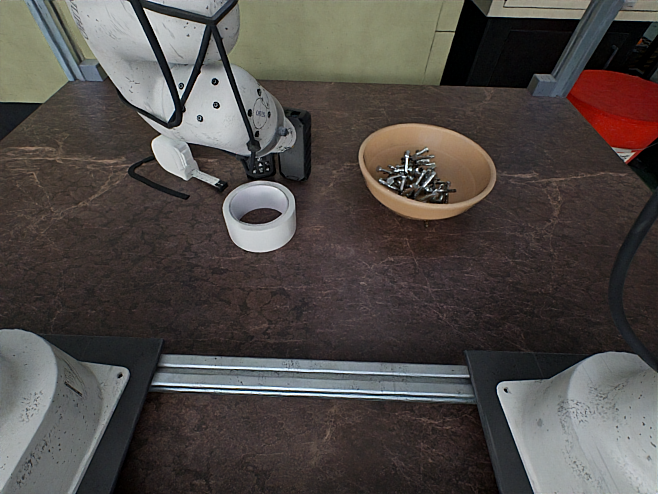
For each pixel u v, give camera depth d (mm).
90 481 265
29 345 259
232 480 297
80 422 263
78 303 406
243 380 323
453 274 445
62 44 714
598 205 537
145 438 316
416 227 498
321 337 384
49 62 874
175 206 517
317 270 445
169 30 219
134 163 583
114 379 311
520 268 453
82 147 610
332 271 444
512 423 294
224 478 298
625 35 1640
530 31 1636
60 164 577
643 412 203
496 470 276
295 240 477
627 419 213
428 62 854
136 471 300
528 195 549
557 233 496
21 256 450
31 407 231
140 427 322
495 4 1528
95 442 278
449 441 320
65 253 455
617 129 1362
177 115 231
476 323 399
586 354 341
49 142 618
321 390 319
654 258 469
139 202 521
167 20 213
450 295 424
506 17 1592
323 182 560
